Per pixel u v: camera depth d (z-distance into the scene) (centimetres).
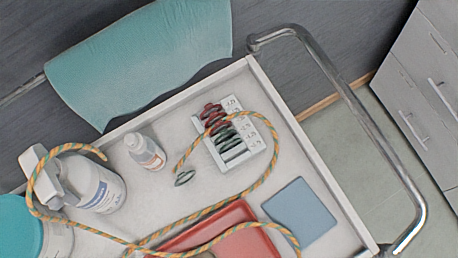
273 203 53.1
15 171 64.9
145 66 45.2
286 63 91.3
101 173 46.6
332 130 141.6
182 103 58.7
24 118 53.6
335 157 138.2
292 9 70.0
